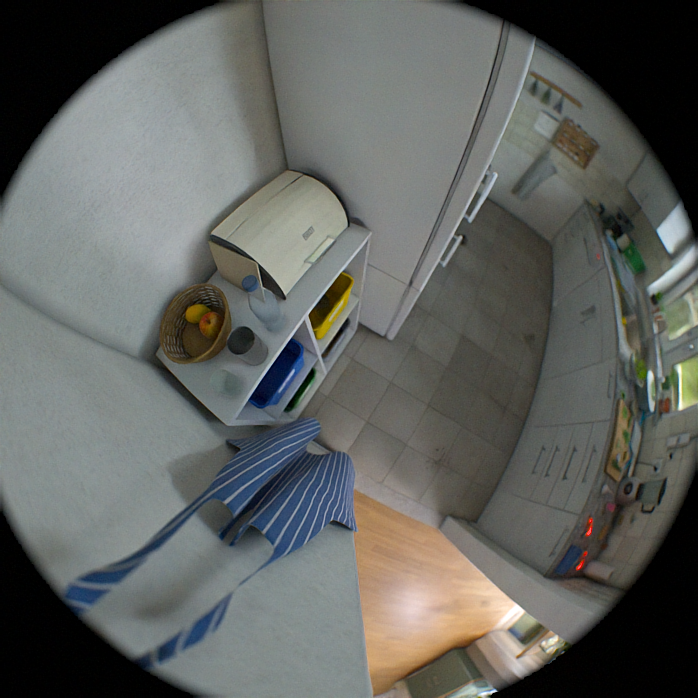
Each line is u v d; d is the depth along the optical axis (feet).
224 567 0.541
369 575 3.701
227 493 0.800
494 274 5.815
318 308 3.398
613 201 2.507
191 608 0.263
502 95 0.502
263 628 0.325
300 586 0.647
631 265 2.383
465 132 0.961
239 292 2.201
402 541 3.966
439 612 3.115
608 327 2.564
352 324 5.041
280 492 1.183
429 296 5.556
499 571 1.769
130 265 1.307
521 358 5.100
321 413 4.806
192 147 1.096
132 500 0.513
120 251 1.144
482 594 3.175
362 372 5.041
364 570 3.751
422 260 2.564
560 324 4.540
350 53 0.623
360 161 1.714
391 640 2.795
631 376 1.746
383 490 4.340
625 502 1.014
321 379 4.930
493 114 0.691
